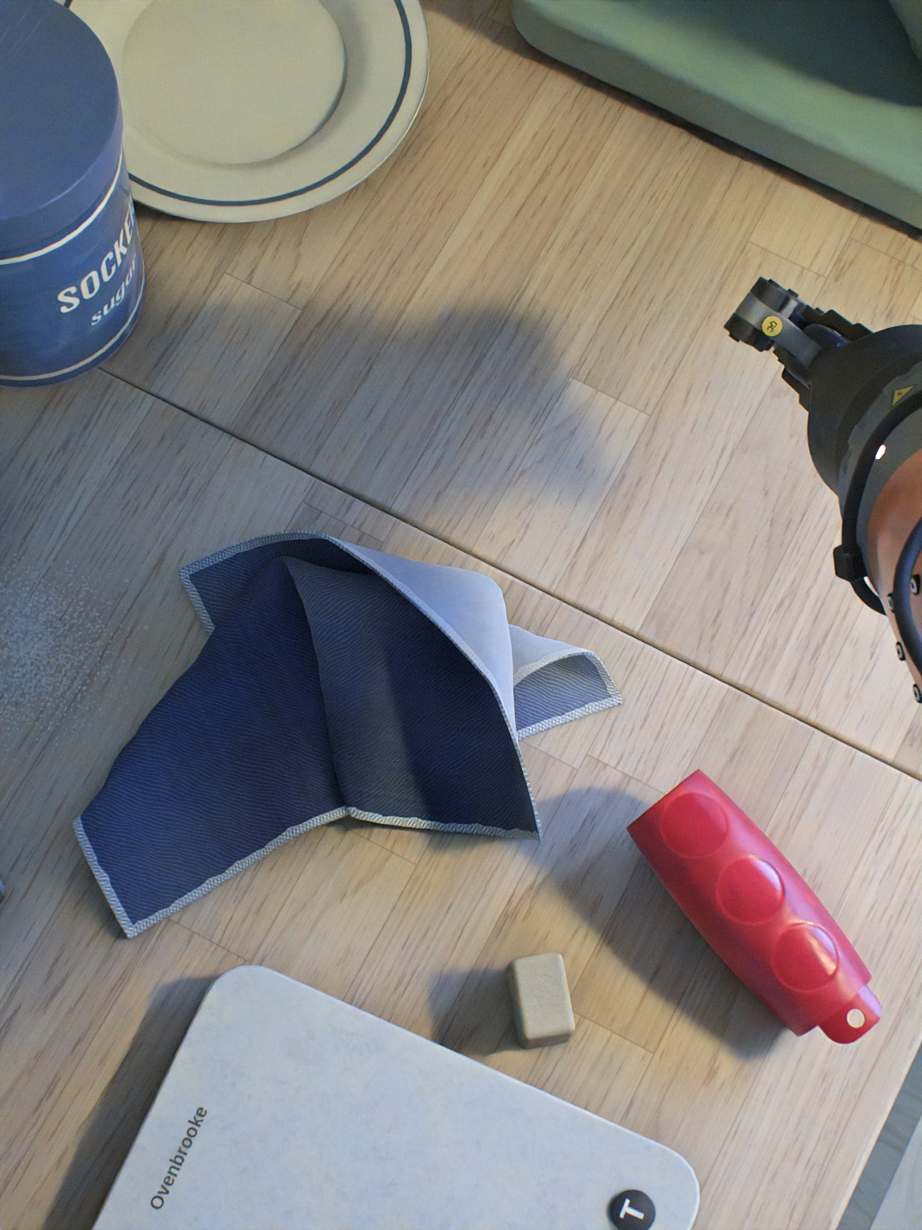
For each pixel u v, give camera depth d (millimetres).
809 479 1069
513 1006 970
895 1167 1848
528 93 1135
